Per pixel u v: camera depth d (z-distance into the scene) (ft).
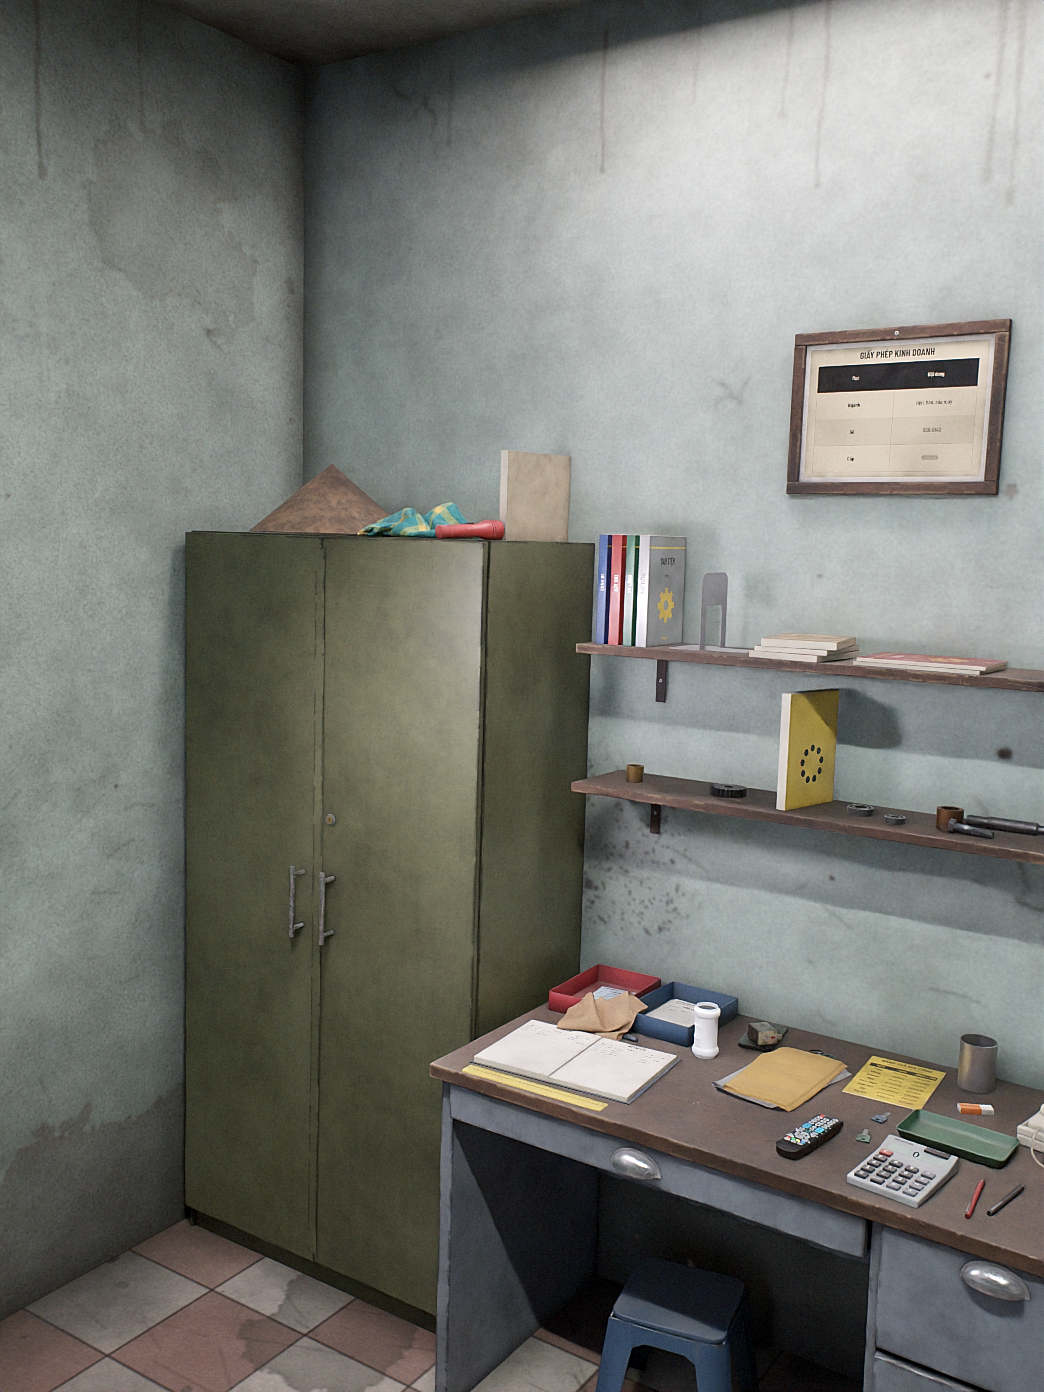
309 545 9.664
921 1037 8.912
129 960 10.507
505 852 9.347
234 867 10.409
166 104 10.058
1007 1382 6.670
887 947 8.989
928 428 8.497
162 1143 10.992
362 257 11.038
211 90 10.407
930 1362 6.885
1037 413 8.159
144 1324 9.804
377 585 9.331
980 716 8.505
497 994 9.431
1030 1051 8.518
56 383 9.461
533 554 9.293
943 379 8.419
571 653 9.853
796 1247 9.574
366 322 11.075
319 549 9.598
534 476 9.750
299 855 9.996
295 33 10.421
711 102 9.183
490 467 10.492
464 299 10.493
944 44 8.292
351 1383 9.188
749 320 9.158
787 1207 7.264
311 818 9.892
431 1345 9.629
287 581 9.820
